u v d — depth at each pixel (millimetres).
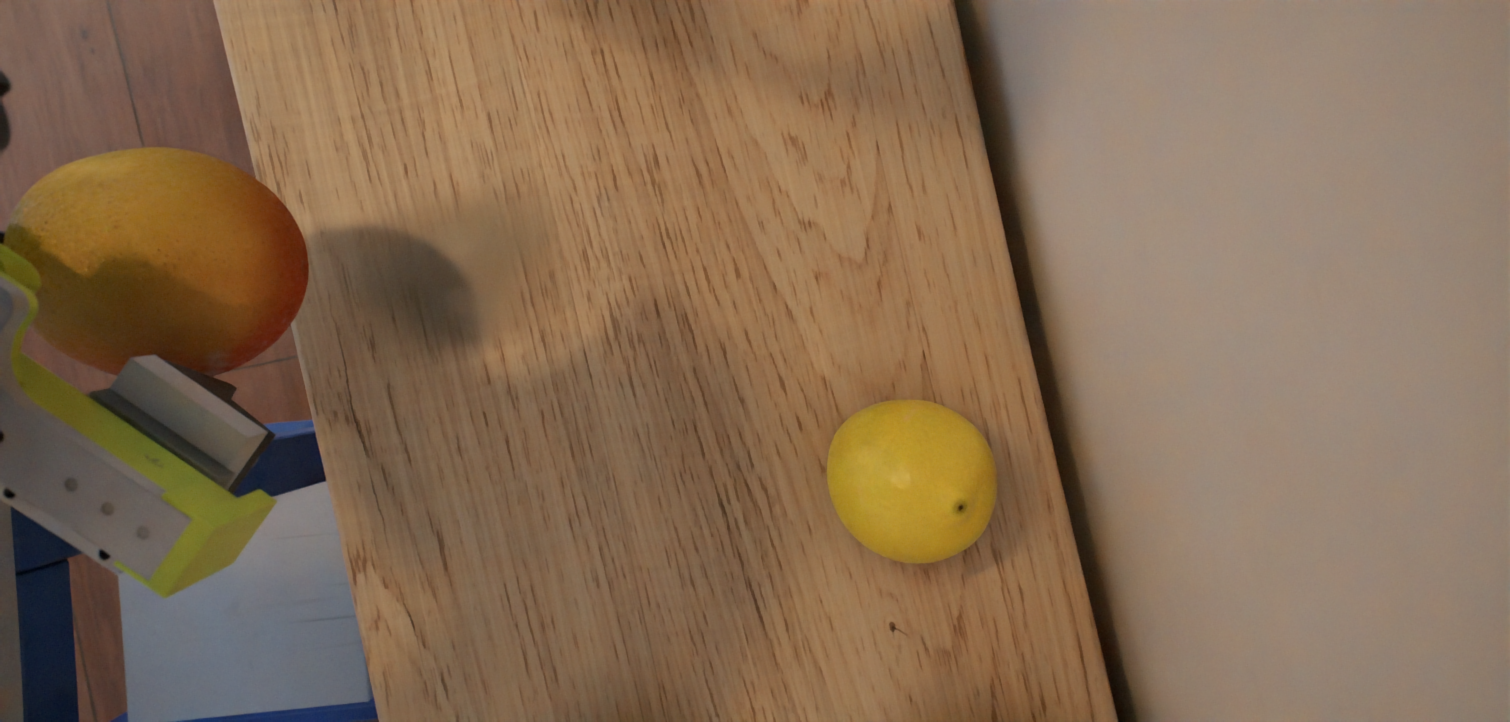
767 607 444
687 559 444
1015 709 444
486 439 444
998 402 444
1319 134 232
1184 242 311
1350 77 217
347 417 444
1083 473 468
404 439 444
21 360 277
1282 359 270
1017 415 444
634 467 444
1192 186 298
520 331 444
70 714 489
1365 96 214
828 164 444
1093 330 410
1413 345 216
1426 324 211
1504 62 177
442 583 444
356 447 444
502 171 444
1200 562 356
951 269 444
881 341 444
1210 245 295
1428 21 192
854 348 444
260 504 283
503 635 444
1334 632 276
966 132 444
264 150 444
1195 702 393
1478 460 205
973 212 444
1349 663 272
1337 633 275
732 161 444
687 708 444
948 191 444
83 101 1243
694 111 444
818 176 444
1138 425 384
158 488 263
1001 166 487
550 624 444
